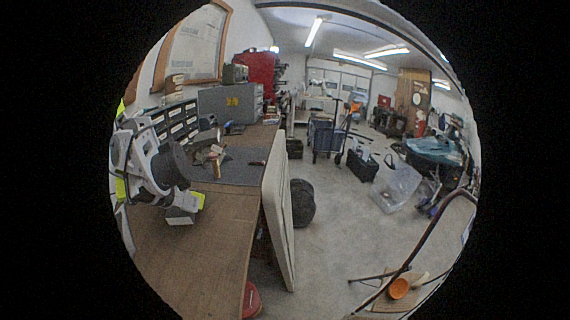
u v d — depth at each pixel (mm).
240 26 1095
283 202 489
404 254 1037
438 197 1581
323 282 910
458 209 1406
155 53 246
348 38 2706
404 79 3717
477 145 1557
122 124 75
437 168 1425
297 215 1292
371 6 791
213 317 106
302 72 5887
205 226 261
